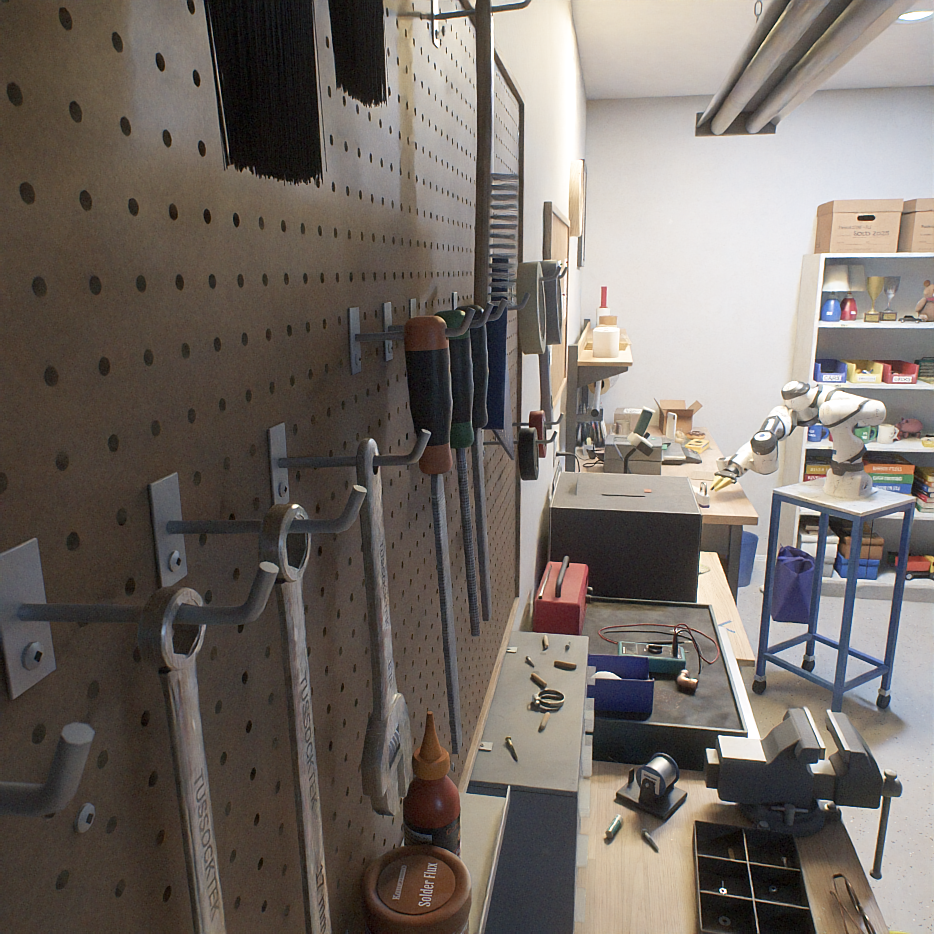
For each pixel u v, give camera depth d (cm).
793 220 445.4
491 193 70.1
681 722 158.5
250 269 35.4
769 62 79.0
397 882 54.2
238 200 34.0
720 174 446.7
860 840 260.8
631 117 448.1
